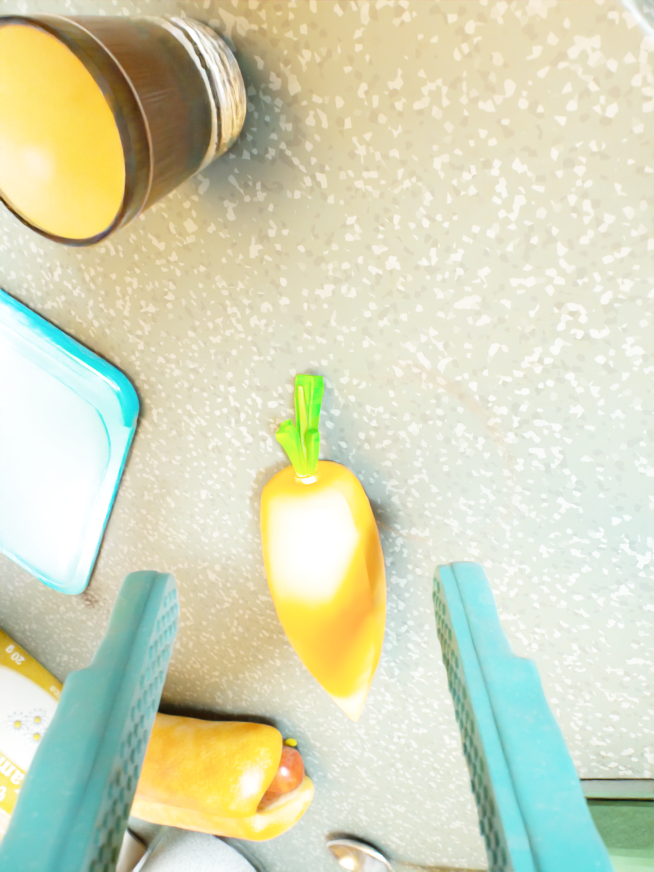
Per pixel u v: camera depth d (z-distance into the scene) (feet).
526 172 0.610
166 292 0.866
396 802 1.239
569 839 0.362
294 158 0.700
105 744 0.428
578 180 0.595
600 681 0.876
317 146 0.683
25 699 1.568
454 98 0.605
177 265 0.837
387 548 0.924
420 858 1.303
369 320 0.757
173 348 0.910
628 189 0.581
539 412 0.723
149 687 0.503
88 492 1.139
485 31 0.569
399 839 1.301
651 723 0.874
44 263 0.936
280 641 1.144
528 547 0.819
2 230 0.940
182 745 1.258
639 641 0.817
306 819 1.428
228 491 1.008
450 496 0.832
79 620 1.424
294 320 0.801
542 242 0.634
